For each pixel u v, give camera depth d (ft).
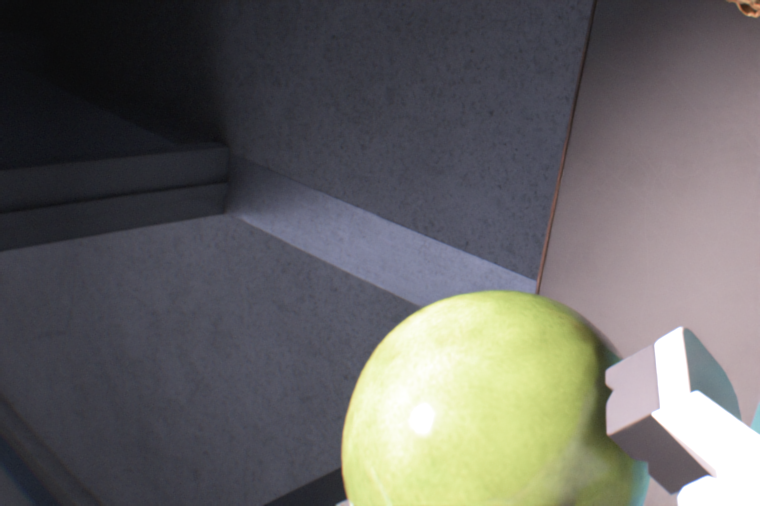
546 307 0.475
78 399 8.358
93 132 6.095
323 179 6.002
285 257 6.289
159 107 6.918
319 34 5.885
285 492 6.657
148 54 6.940
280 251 6.310
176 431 7.365
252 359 6.634
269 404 6.599
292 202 6.179
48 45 7.794
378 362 0.451
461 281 5.493
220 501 7.163
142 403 7.616
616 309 1.580
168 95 6.835
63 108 6.560
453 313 0.458
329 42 5.845
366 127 5.752
